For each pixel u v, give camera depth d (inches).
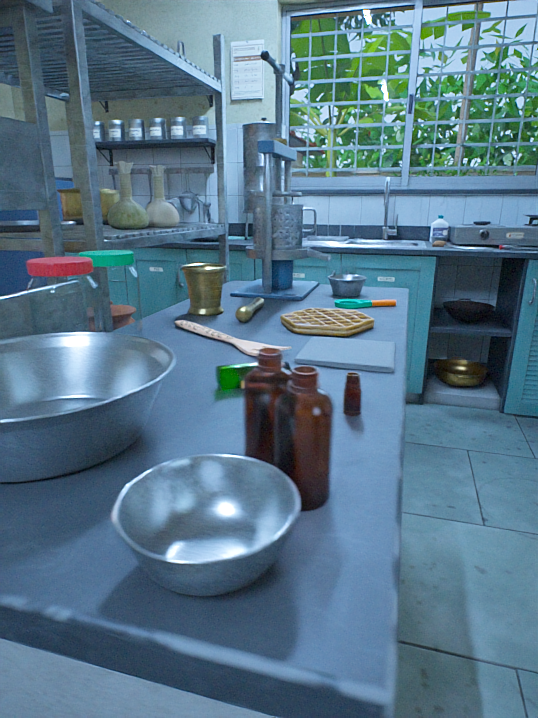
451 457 83.60
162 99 123.61
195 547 13.75
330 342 33.48
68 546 13.88
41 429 15.46
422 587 55.07
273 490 14.21
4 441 15.37
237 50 114.69
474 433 92.35
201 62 118.44
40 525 14.78
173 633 11.09
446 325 102.42
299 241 52.07
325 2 111.05
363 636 11.02
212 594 11.54
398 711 41.56
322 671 10.20
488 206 110.87
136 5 118.56
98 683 12.30
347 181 121.52
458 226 99.32
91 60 46.46
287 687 10.28
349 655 10.56
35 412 22.39
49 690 12.96
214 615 11.57
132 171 131.00
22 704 13.50
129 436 18.84
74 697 12.75
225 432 20.87
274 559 12.23
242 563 10.99
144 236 41.74
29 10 28.42
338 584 12.54
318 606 11.85
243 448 19.51
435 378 113.49
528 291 92.37
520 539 63.12
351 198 118.34
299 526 14.79
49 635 11.94
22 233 39.51
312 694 10.15
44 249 32.42
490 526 65.70
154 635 11.09
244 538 14.10
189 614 11.60
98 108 128.83
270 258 49.84
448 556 59.99
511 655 46.73
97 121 122.95
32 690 13.17
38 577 12.72
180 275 110.87
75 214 54.20
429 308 98.22
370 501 16.06
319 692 10.08
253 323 39.98
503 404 100.64
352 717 10.03
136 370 23.30
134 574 12.84
